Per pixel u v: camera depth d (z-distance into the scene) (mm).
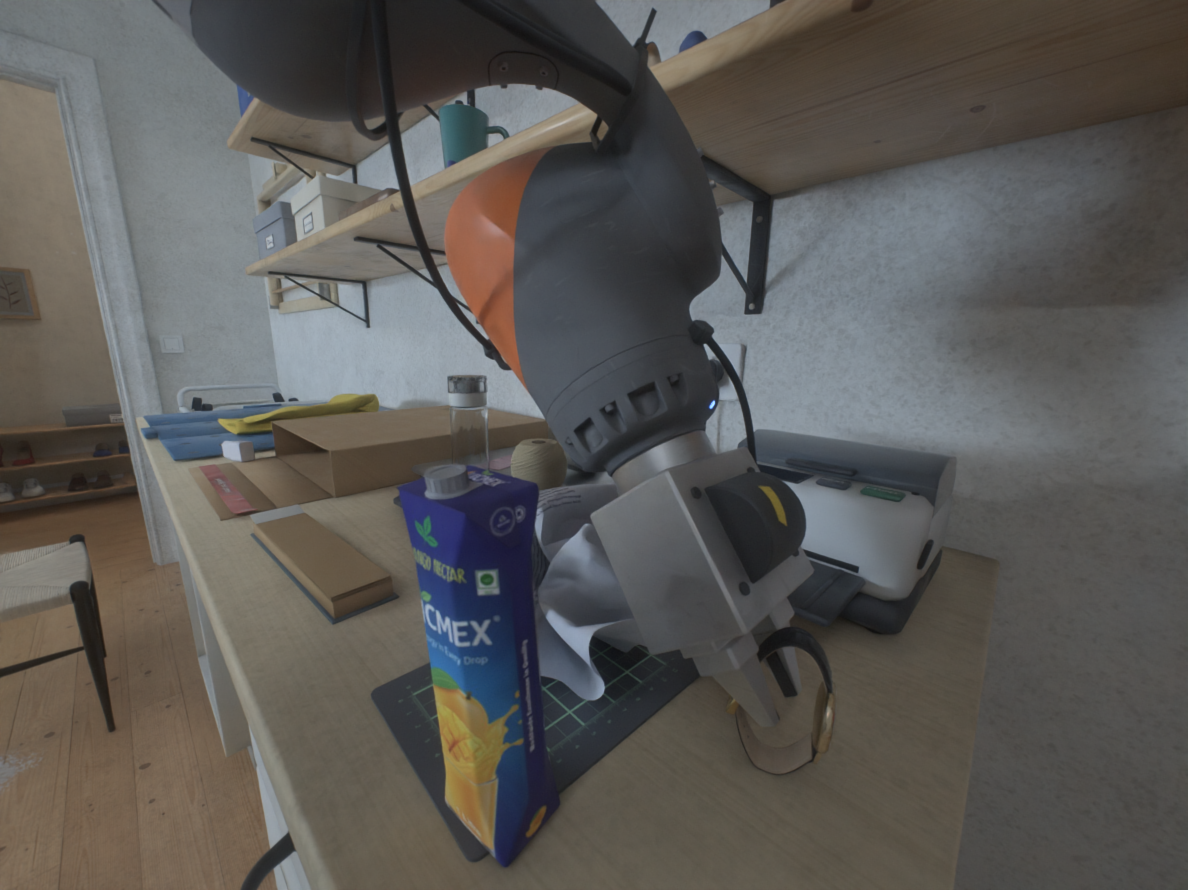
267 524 495
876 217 517
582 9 192
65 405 3027
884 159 473
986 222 455
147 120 1997
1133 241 393
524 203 235
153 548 2267
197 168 2135
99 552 2379
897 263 509
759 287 612
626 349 226
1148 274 390
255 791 1133
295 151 1314
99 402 3137
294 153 1343
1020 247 441
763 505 207
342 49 173
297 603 383
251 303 2360
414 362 1350
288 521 505
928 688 298
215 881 944
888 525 331
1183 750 415
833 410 577
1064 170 414
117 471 3254
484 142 671
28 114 2739
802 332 589
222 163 2195
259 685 292
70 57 1805
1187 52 298
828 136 424
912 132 413
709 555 201
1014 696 494
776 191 575
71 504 3054
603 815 214
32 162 2777
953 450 499
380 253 1019
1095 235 407
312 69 178
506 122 921
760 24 298
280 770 234
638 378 224
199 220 2168
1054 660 467
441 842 202
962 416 490
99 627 1572
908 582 333
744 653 213
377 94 197
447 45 184
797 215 573
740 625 194
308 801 219
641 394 228
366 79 187
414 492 169
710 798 223
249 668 307
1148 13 264
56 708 1377
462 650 167
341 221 822
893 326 520
